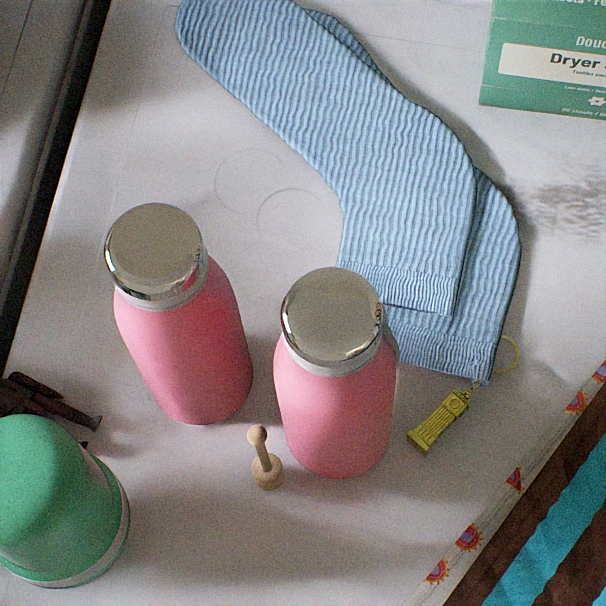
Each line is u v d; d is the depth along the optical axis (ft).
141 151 3.023
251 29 3.095
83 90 3.309
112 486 2.536
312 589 2.671
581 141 3.008
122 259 2.136
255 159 3.010
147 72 3.097
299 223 2.952
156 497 2.743
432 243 2.897
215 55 3.087
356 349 2.081
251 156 3.013
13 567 2.490
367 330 2.086
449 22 3.128
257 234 2.945
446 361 2.816
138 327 2.295
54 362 2.854
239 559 2.695
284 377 2.283
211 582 2.680
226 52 3.085
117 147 3.032
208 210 2.968
